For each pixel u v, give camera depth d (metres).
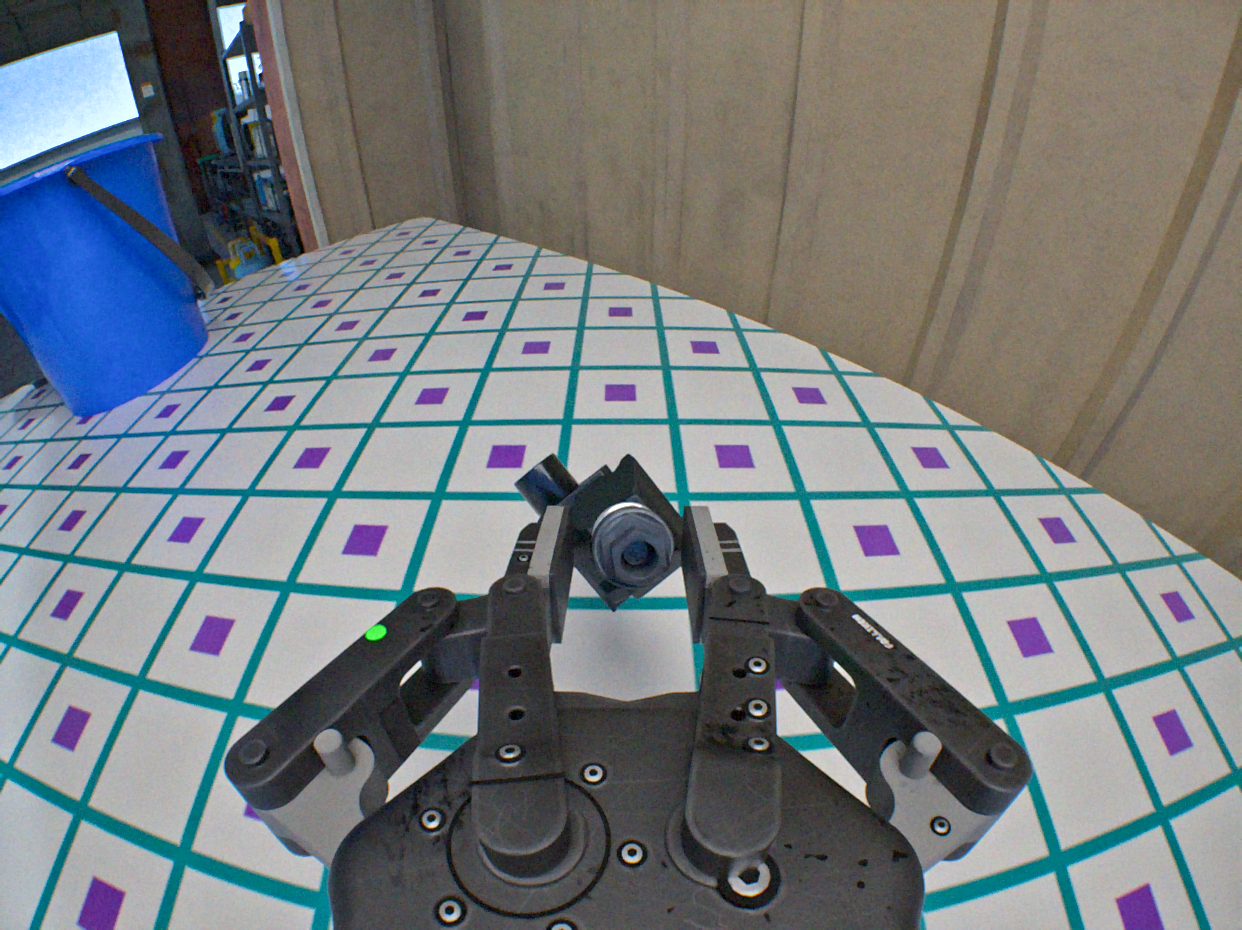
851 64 0.604
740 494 0.317
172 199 3.176
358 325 0.524
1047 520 0.291
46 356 0.353
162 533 0.289
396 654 0.089
